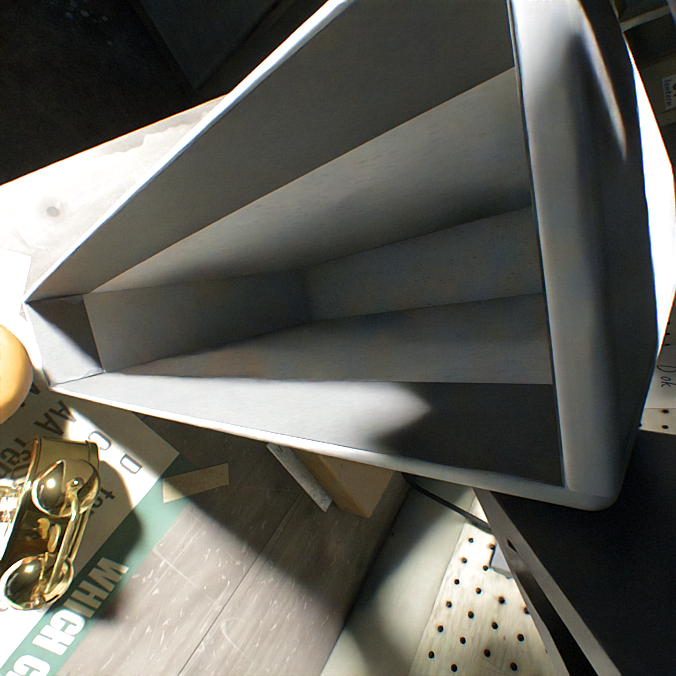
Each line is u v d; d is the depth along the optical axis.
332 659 0.441
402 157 0.107
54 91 1.003
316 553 0.430
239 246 0.206
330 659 0.442
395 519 0.539
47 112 0.991
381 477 0.440
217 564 0.343
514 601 0.386
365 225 0.216
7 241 0.246
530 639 0.355
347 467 0.400
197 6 0.984
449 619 0.401
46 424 0.258
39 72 0.979
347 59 0.055
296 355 0.189
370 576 0.498
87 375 0.268
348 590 0.465
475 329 0.162
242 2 0.919
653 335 0.070
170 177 0.088
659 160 0.112
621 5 0.860
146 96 1.176
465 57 0.061
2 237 0.244
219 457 0.349
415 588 0.459
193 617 0.325
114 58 1.112
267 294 0.389
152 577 0.303
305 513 0.420
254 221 0.153
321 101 0.066
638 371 0.051
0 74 0.918
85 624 0.268
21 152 0.949
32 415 0.252
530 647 0.351
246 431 0.084
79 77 1.046
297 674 0.404
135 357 0.296
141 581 0.297
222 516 0.349
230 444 0.358
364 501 0.417
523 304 0.218
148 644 0.298
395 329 0.217
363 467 0.418
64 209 0.270
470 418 0.065
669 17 0.937
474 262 0.290
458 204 0.201
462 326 0.178
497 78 0.070
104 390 0.190
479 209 0.233
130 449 0.295
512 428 0.057
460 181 0.149
